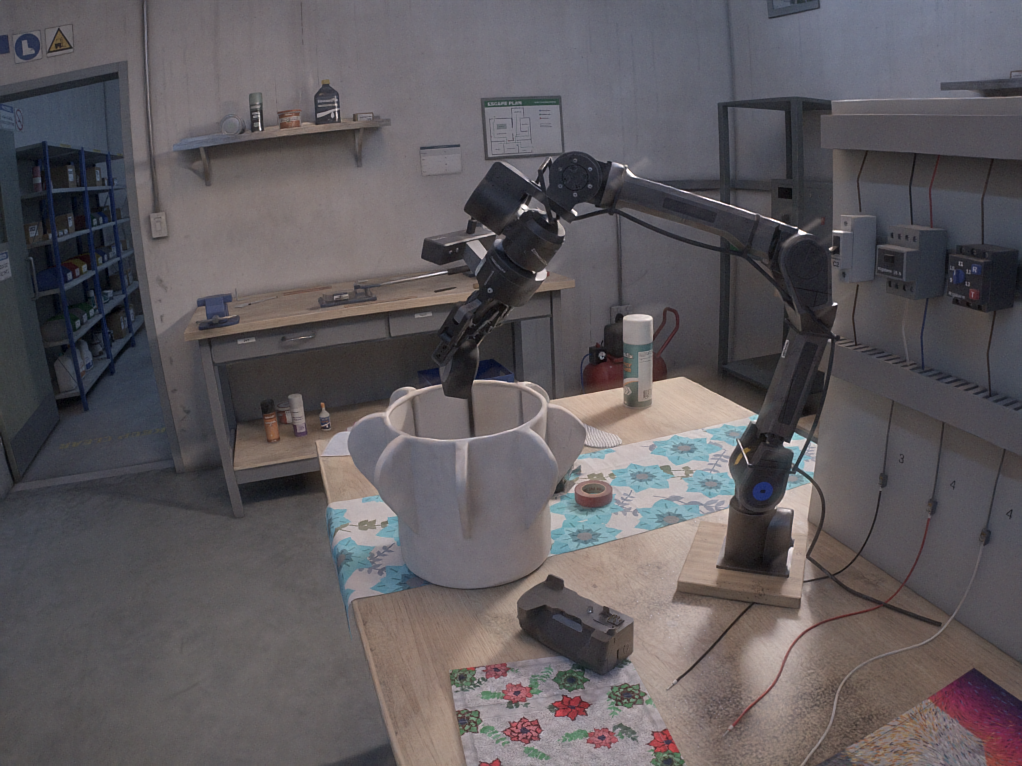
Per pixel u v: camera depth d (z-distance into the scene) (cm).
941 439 70.2
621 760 58.7
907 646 67.6
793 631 74.4
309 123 312.2
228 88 294.8
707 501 107.1
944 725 54.9
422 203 342.6
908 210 70.9
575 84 349.4
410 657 76.3
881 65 267.9
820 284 71.3
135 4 265.7
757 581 82.2
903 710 58.4
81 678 182.4
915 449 75.7
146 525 284.2
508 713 66.3
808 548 90.9
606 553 95.5
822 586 81.9
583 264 380.8
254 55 294.0
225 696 181.5
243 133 303.1
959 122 57.0
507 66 335.3
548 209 74.5
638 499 109.7
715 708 64.3
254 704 179.0
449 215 348.9
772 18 329.7
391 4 307.3
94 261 507.4
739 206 399.5
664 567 90.8
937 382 66.8
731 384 420.3
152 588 236.0
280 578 244.5
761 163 371.2
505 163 76.8
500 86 337.4
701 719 63.1
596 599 85.2
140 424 413.5
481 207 75.9
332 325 281.2
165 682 185.3
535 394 95.8
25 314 376.4
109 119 715.8
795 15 312.2
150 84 281.0
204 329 258.9
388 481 82.9
